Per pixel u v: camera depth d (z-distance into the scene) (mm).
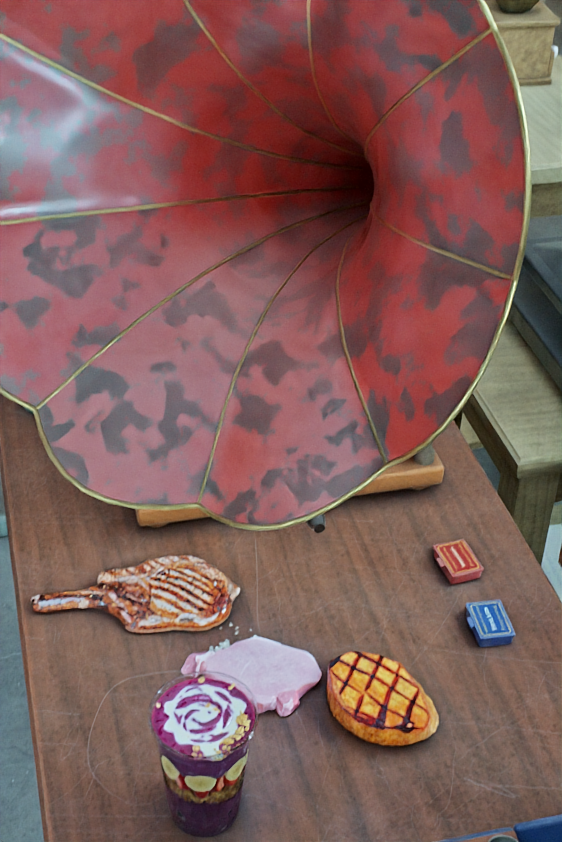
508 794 1223
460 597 1434
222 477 960
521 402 1772
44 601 1392
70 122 997
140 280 1032
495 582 1455
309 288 1036
